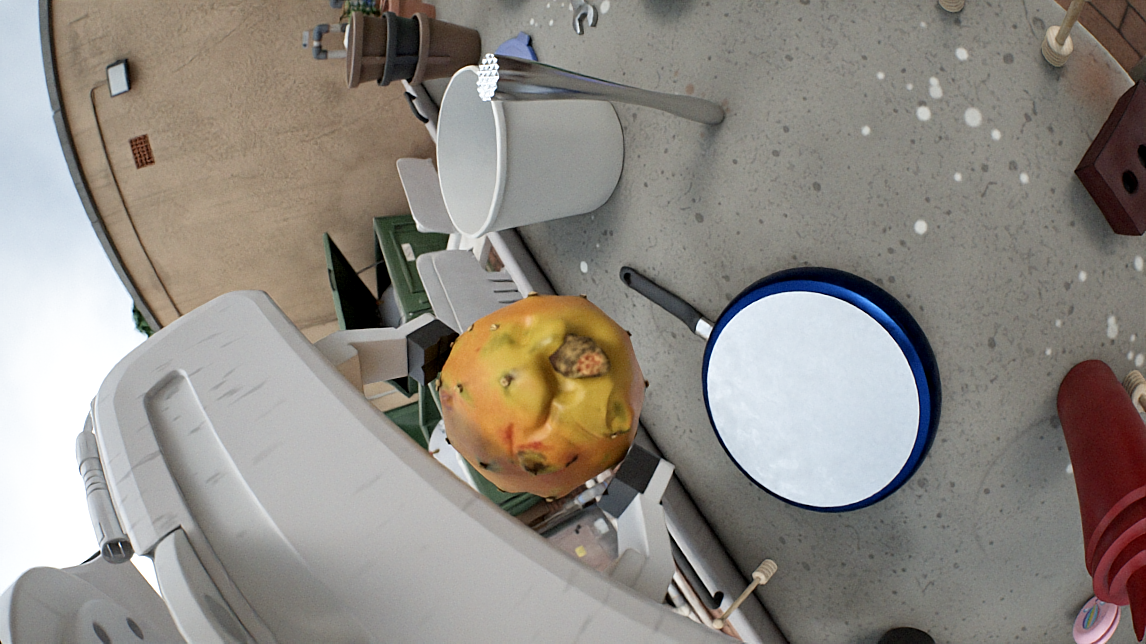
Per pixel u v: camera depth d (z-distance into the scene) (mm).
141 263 1656
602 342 103
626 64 380
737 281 346
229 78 1375
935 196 188
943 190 182
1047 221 122
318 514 60
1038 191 123
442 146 449
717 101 310
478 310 1254
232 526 51
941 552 202
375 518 64
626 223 448
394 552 60
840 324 247
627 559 79
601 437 98
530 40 505
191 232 1857
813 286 261
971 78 138
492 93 188
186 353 73
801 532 330
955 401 198
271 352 86
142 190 1371
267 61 1468
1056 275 122
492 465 103
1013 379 158
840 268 263
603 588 66
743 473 353
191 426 62
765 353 305
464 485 78
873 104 205
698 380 413
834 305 249
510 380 92
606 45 394
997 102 129
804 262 288
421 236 2710
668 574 78
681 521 403
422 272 1226
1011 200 142
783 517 348
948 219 185
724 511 417
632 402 103
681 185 371
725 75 295
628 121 403
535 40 496
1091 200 88
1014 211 142
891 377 221
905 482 221
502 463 101
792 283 275
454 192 468
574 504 2447
